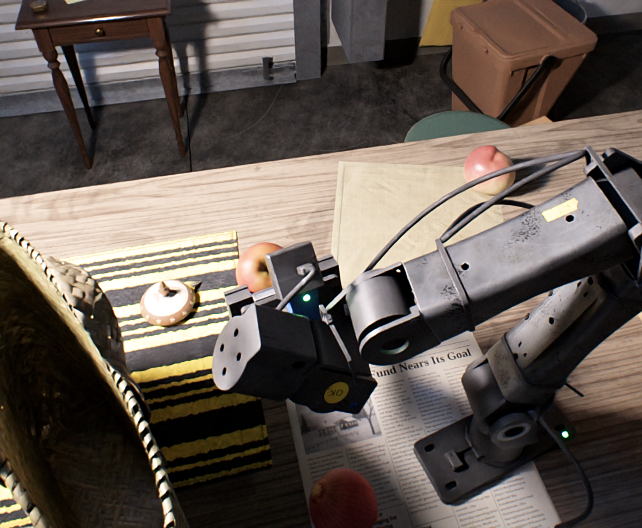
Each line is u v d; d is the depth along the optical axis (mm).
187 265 965
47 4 1977
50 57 2037
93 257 975
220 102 2689
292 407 804
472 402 683
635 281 514
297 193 1082
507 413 666
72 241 1001
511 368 643
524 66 2164
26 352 766
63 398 800
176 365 843
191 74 2692
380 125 2585
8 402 670
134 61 2600
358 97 2722
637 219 465
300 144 2495
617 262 504
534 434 681
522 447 730
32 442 711
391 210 1053
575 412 802
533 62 2169
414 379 833
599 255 491
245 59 2705
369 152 1160
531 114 2401
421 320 504
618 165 521
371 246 996
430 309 502
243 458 756
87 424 782
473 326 521
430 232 1018
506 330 889
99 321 459
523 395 637
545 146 1175
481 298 499
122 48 2568
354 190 1087
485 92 2322
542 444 761
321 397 555
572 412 802
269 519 709
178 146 2400
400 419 794
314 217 1042
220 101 2694
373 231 1019
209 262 970
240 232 1017
